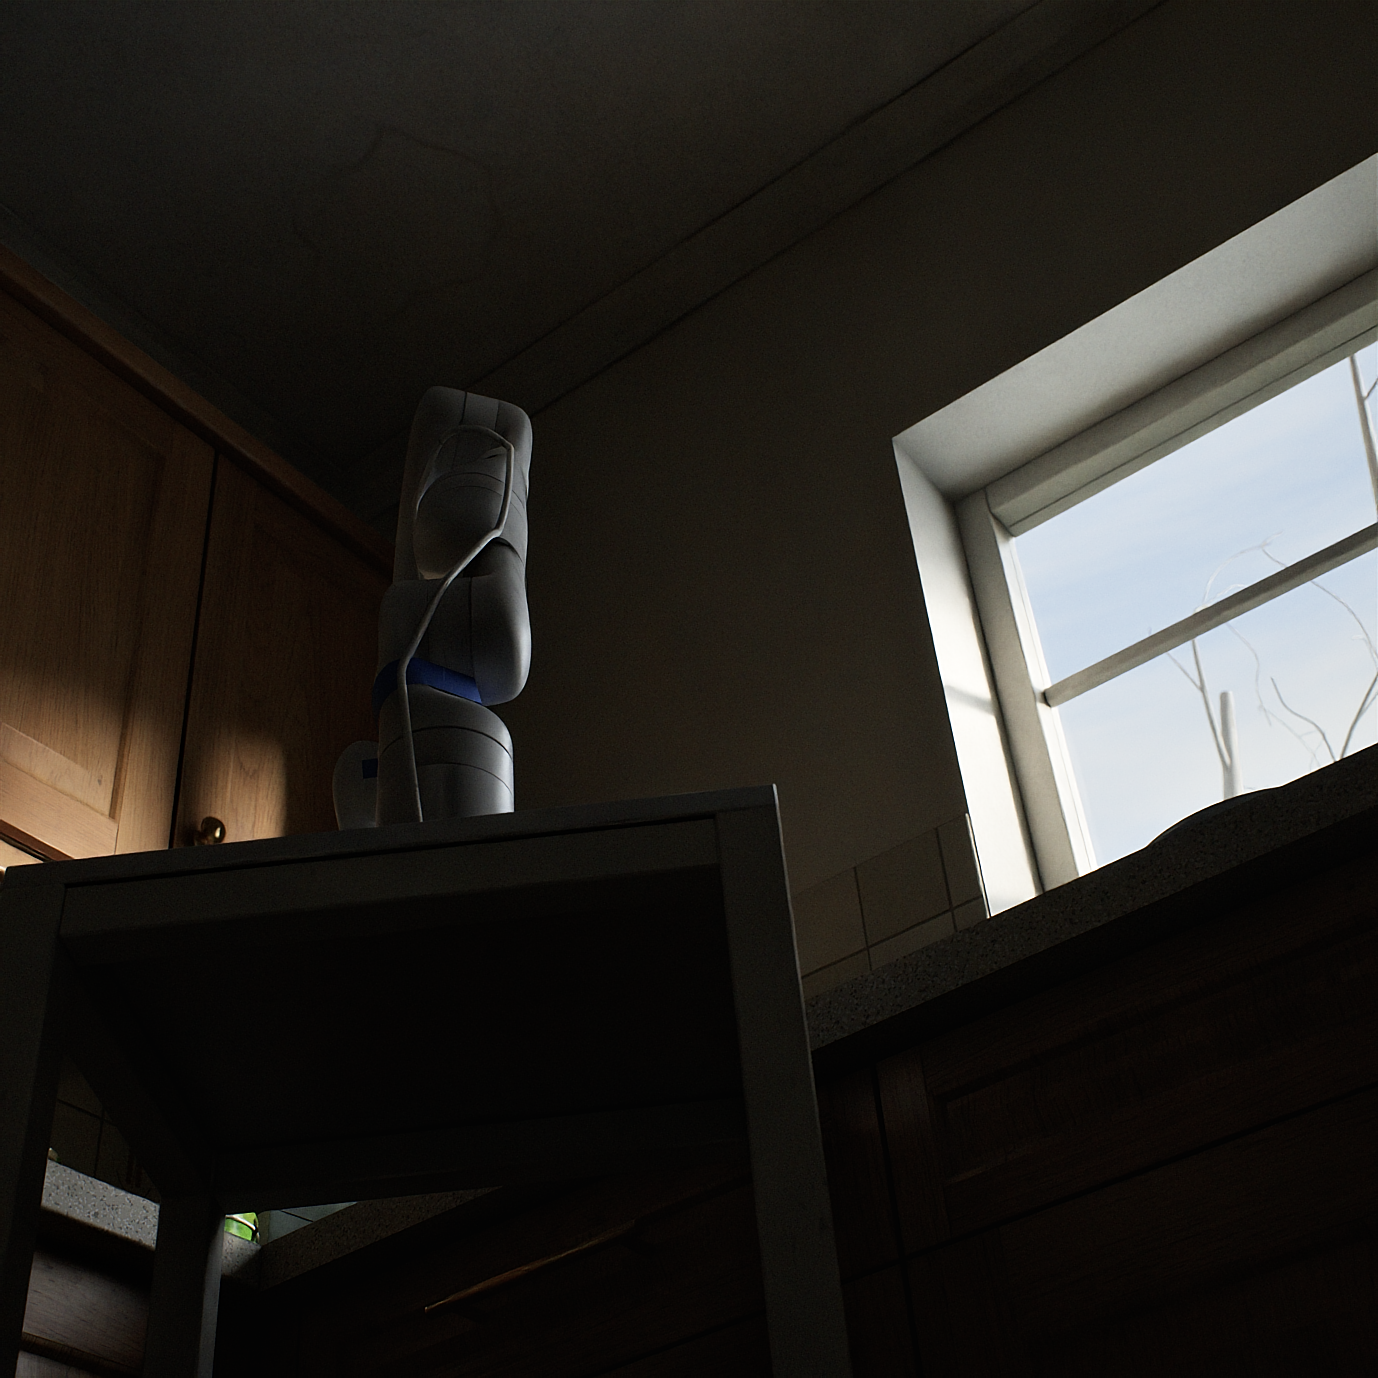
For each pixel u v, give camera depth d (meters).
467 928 1.111
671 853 1.030
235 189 2.825
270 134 2.760
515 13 2.645
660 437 2.868
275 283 2.959
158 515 2.382
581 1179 1.444
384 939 1.113
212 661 2.340
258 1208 1.288
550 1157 1.268
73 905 1.037
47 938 1.023
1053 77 2.705
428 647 1.326
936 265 2.662
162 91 2.694
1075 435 2.566
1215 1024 1.188
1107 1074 1.218
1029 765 2.341
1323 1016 1.153
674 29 2.683
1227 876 1.196
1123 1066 1.213
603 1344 1.360
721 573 2.626
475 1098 1.265
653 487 2.818
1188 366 2.488
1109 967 1.254
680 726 2.525
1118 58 2.636
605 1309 1.383
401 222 2.892
